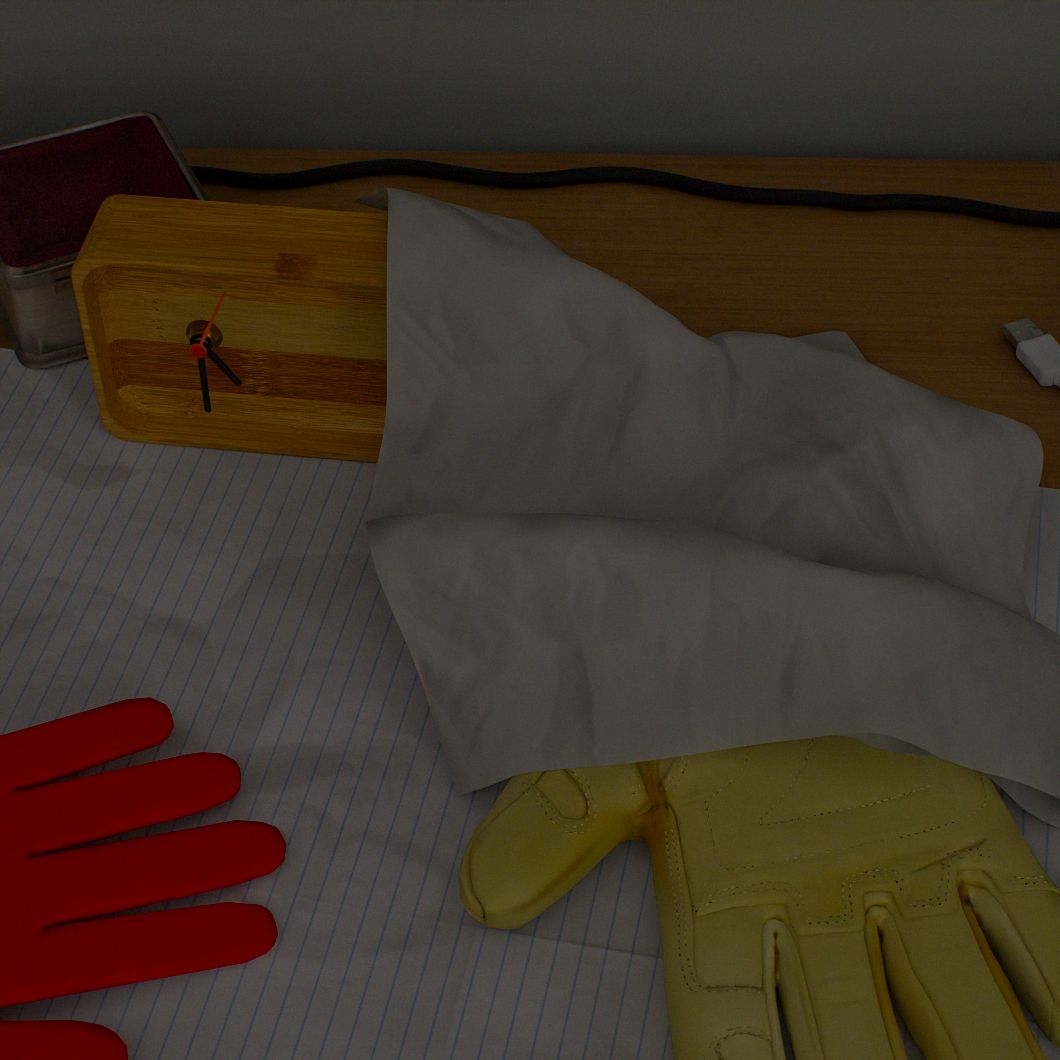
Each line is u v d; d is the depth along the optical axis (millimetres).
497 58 902
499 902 606
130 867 631
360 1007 612
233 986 617
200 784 655
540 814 620
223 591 729
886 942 604
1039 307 832
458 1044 603
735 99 912
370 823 658
